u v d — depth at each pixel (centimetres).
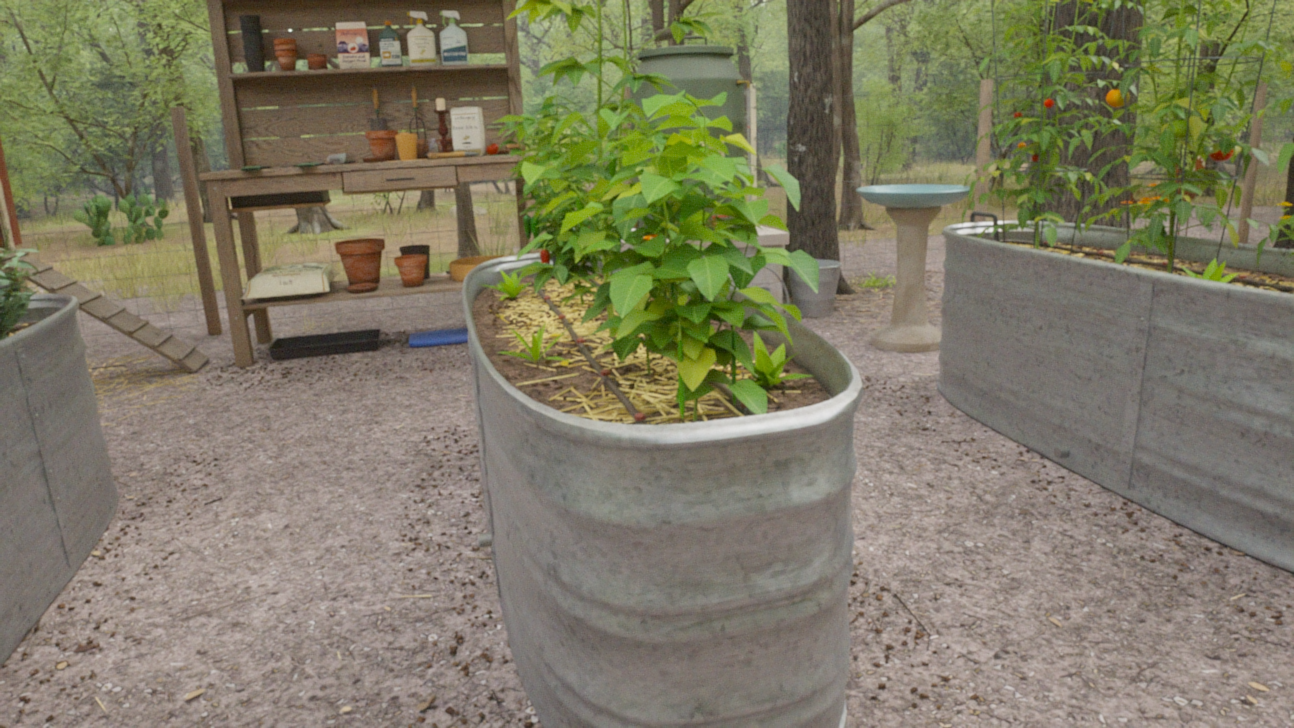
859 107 1389.6
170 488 247.4
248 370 381.0
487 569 193.6
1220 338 182.0
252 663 160.0
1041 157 273.5
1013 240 299.8
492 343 182.3
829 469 114.5
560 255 211.4
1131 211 235.3
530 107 2200.0
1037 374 242.8
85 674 157.1
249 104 408.9
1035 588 174.9
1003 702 140.4
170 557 204.0
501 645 163.8
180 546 209.8
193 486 248.3
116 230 1145.2
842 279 494.1
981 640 158.1
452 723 141.6
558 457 114.6
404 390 339.1
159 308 536.2
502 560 158.1
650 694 116.1
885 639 160.2
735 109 408.2
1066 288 227.3
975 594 174.0
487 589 184.8
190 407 327.9
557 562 121.1
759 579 113.4
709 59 399.3
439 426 293.9
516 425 125.5
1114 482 216.9
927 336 365.6
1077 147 426.5
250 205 383.0
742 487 109.2
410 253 423.2
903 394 307.4
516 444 127.1
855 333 401.8
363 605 179.9
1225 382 182.4
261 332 433.5
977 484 227.6
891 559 190.2
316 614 176.8
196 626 173.2
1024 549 191.4
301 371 375.2
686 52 394.7
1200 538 191.4
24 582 172.3
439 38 423.4
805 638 118.9
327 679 154.5
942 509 213.8
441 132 408.7
